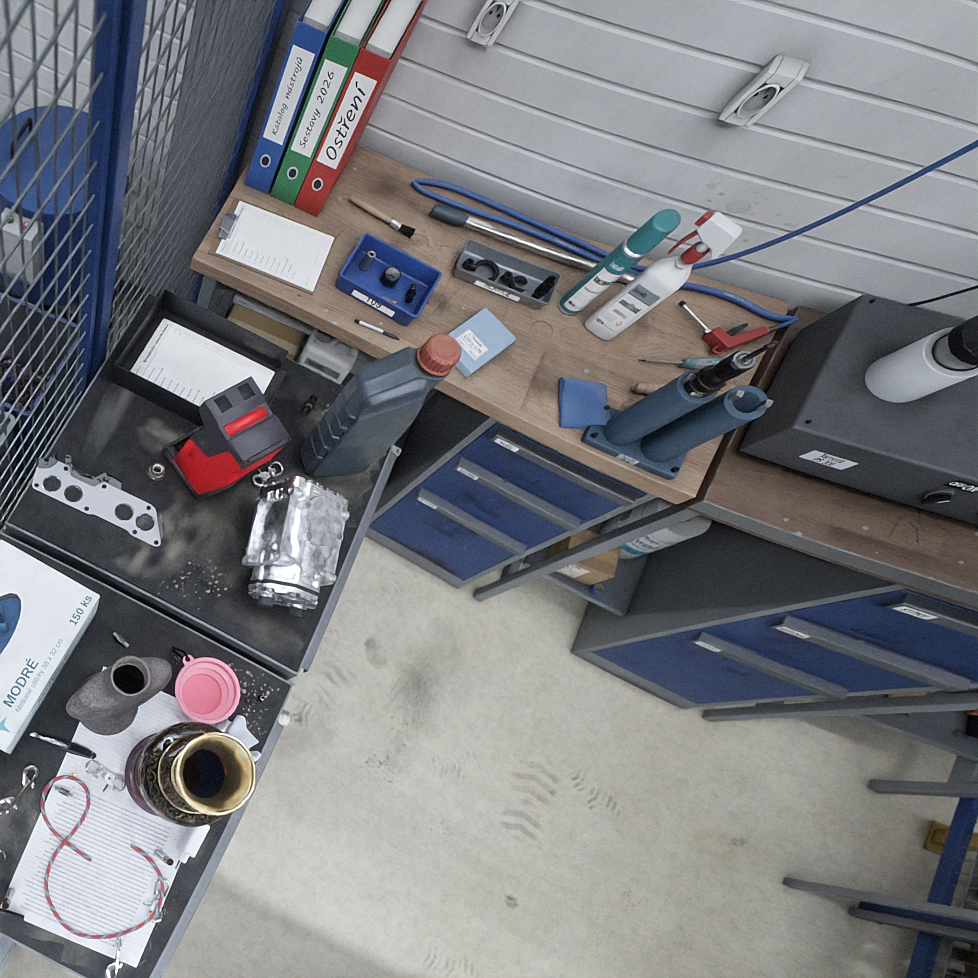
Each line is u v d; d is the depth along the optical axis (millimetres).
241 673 1155
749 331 1427
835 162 1278
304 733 2164
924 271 1367
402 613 2239
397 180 1517
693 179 1358
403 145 1505
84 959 1072
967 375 1245
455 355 872
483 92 1369
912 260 1358
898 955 2069
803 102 1231
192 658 1104
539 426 1407
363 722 2172
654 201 1407
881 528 1371
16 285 1946
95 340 1172
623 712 2191
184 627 1172
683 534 1877
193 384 1246
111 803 1115
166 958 1127
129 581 1180
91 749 1129
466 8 1283
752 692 1947
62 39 1668
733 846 2117
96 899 1088
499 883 2085
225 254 1467
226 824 1112
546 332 1450
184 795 752
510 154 1433
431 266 1425
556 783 2145
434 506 1870
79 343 1165
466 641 2226
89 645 1160
